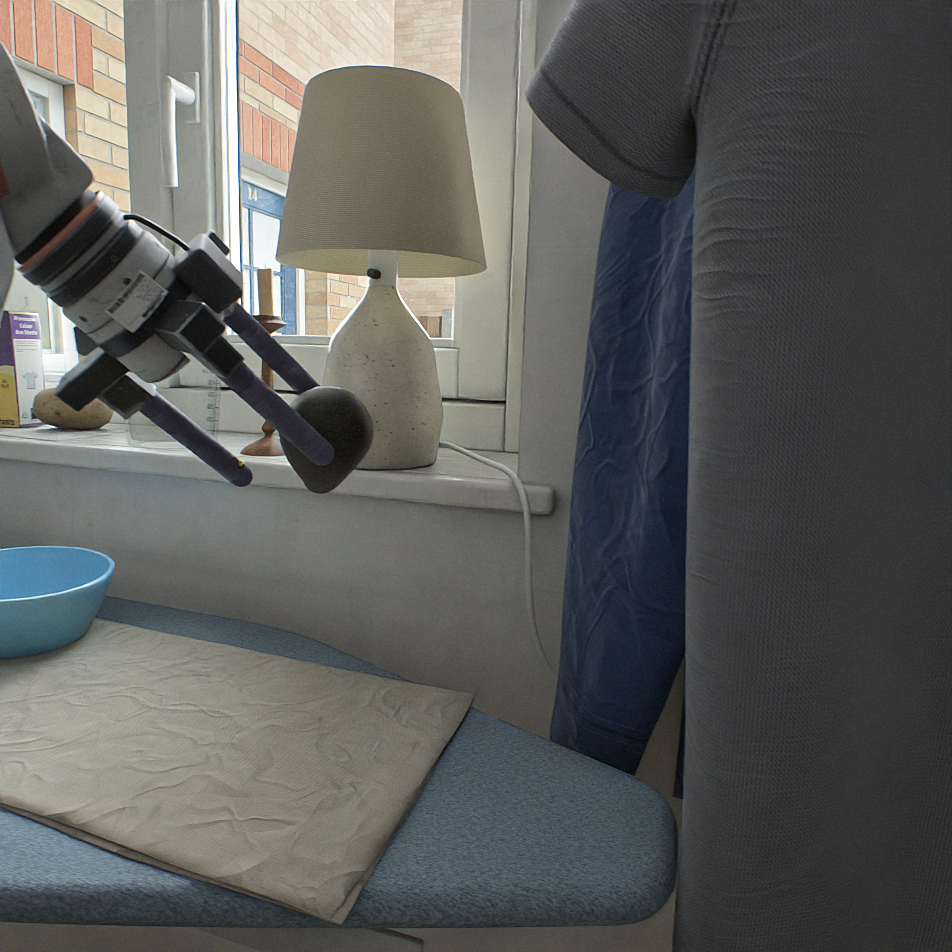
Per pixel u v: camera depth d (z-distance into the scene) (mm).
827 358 262
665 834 366
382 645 652
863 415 268
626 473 443
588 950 641
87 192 341
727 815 299
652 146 301
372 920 317
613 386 454
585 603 473
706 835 309
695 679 311
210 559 700
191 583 713
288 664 548
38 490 761
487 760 429
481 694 628
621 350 447
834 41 248
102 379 395
